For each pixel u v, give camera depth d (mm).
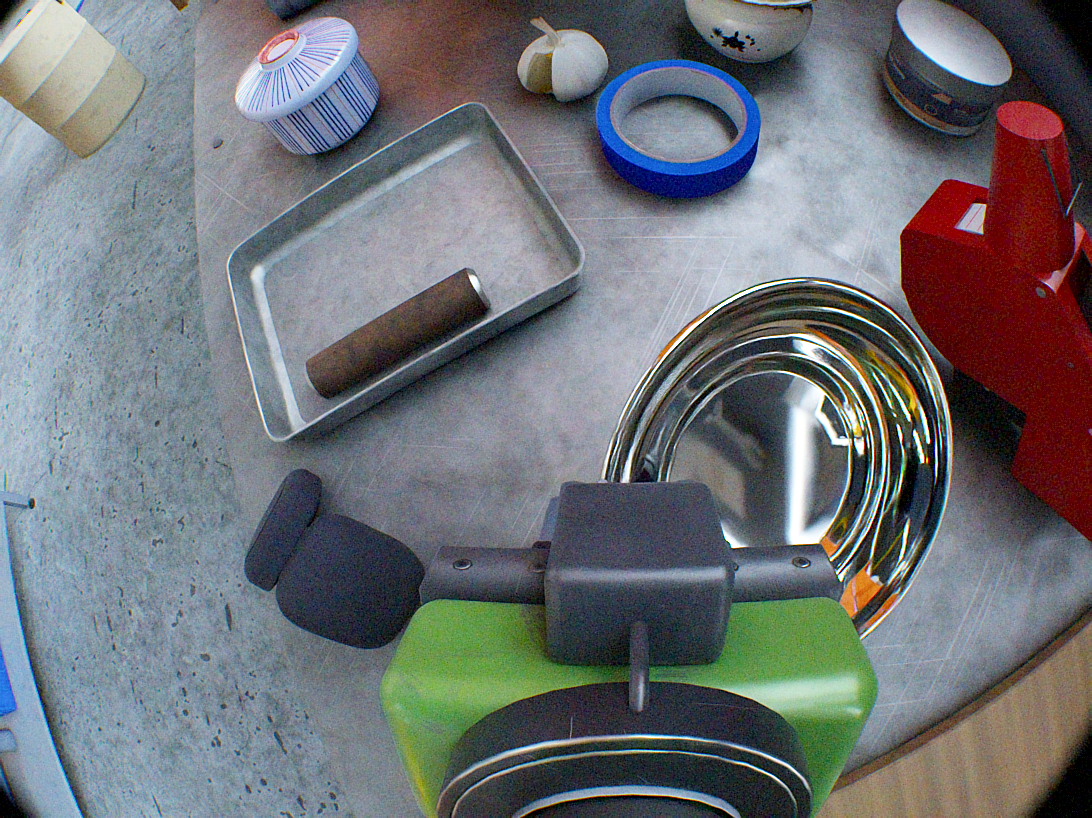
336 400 329
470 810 82
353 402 300
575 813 75
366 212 359
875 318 183
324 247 360
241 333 327
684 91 331
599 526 104
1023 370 184
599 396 299
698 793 74
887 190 288
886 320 180
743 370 202
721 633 91
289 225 355
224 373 360
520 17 387
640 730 72
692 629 91
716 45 318
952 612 226
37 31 1359
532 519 291
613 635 93
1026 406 194
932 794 187
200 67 490
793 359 201
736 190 310
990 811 171
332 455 325
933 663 222
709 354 195
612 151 309
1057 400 170
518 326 318
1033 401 187
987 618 219
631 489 117
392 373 295
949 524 239
